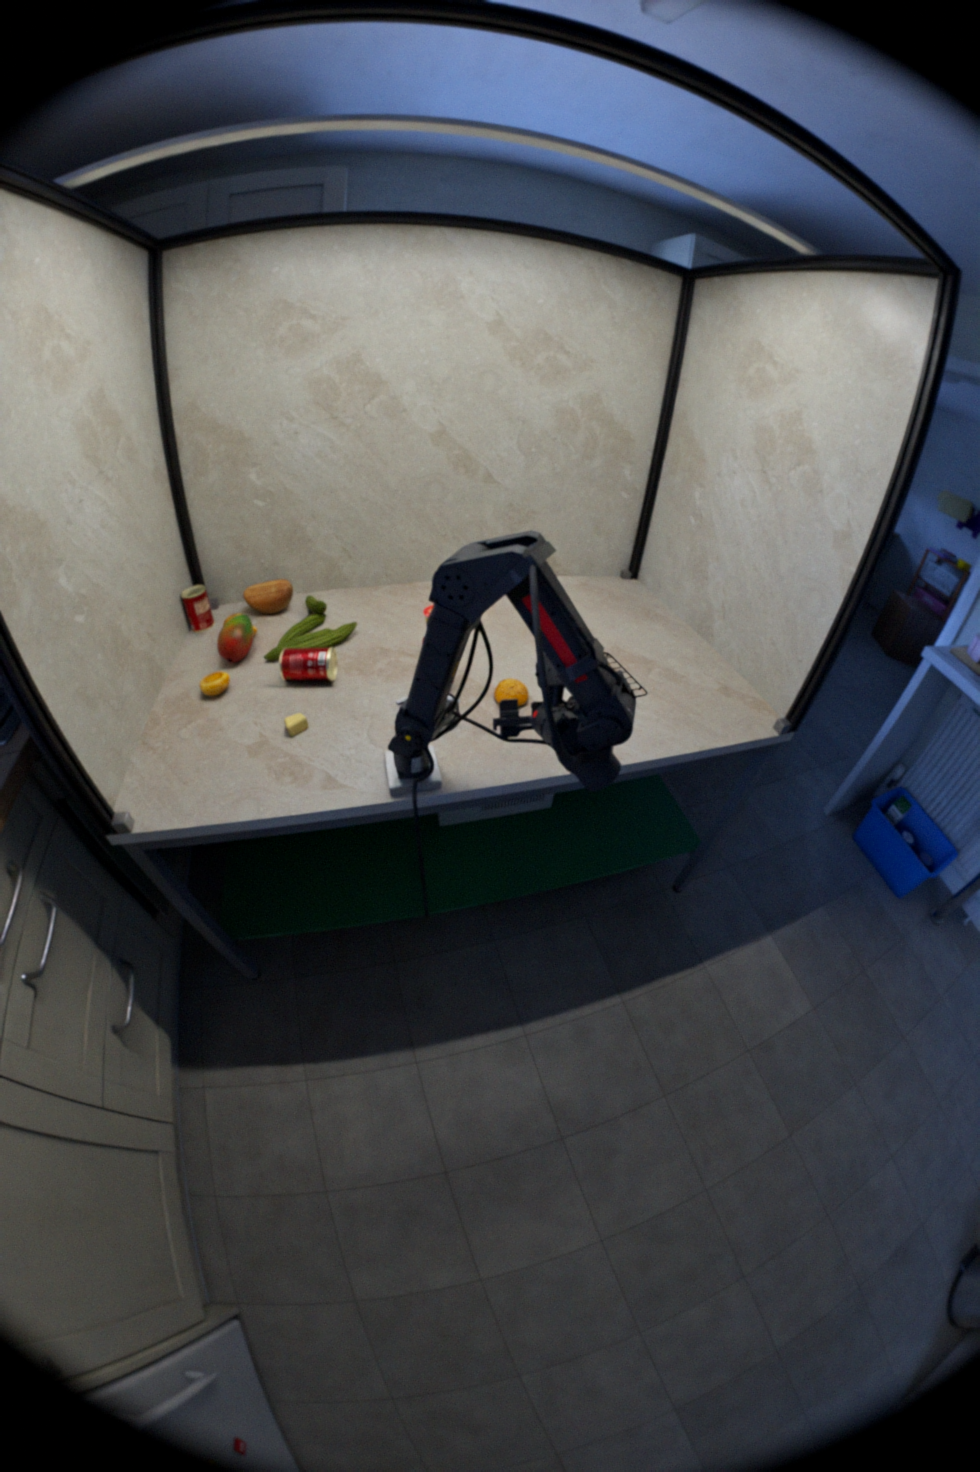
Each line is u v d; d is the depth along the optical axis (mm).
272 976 1147
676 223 1190
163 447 851
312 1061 987
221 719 852
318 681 967
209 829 671
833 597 804
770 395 802
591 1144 882
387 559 1299
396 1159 825
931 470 2965
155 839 650
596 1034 1114
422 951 1272
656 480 1303
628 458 1259
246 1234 597
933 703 1449
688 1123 911
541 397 1079
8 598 391
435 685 616
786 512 872
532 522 1340
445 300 840
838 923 1369
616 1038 1105
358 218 618
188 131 389
